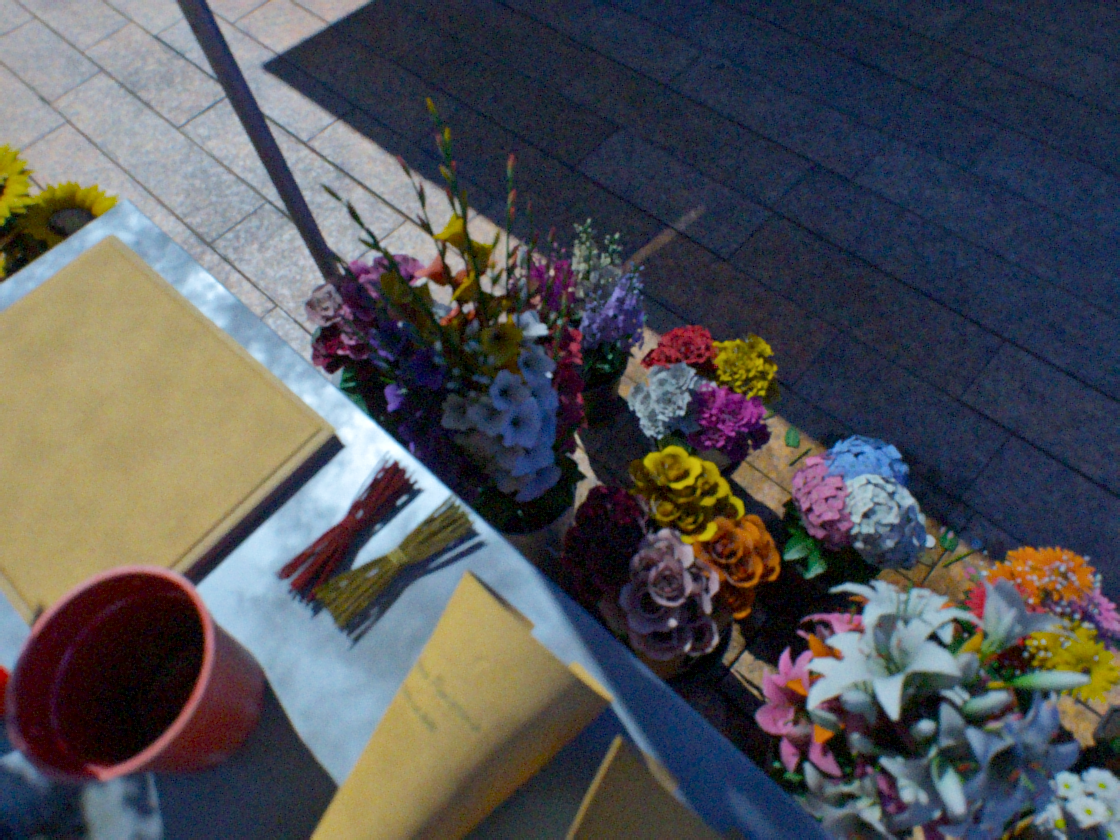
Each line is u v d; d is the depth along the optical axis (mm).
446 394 1119
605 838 563
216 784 727
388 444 890
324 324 1392
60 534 852
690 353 1433
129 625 719
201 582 828
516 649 613
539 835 681
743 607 1068
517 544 1467
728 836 666
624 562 1065
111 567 827
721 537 1081
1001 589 791
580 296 1609
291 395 914
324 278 1615
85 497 872
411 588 803
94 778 587
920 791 757
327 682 764
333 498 862
